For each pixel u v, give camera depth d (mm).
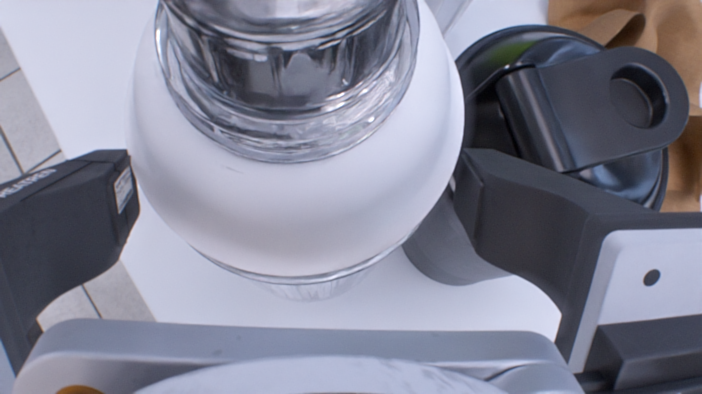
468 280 311
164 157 102
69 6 337
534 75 167
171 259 319
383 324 336
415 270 346
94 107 327
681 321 78
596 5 394
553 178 124
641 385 73
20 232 89
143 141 108
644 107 186
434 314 343
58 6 335
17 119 967
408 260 347
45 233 95
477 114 182
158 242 319
